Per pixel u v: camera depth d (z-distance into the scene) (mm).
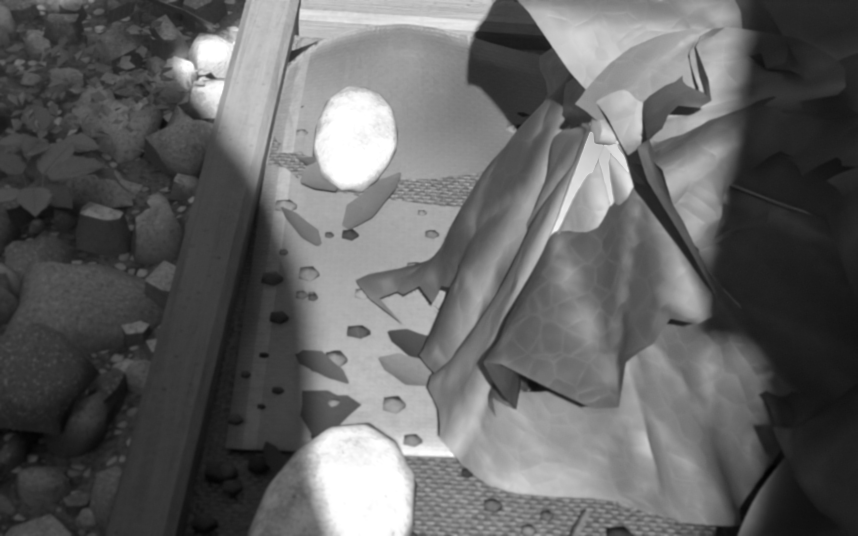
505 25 1290
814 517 919
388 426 1049
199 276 1109
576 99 1003
